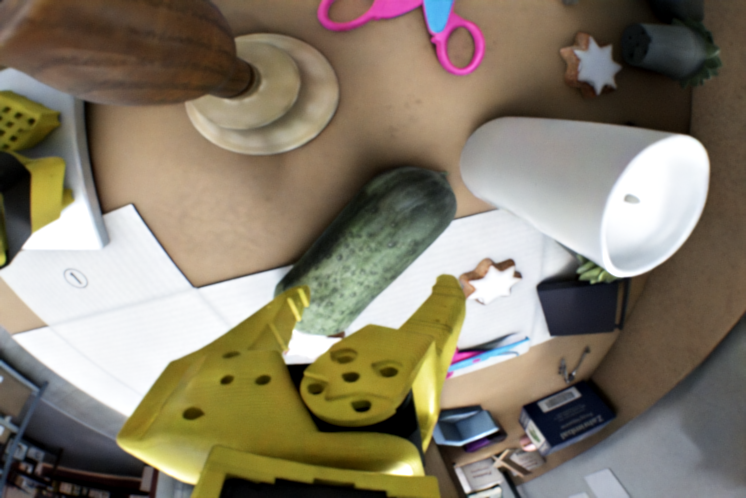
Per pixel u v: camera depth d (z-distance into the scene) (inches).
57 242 5.43
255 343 3.30
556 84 6.53
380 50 5.45
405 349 2.32
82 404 59.32
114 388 9.49
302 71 4.29
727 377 8.75
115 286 7.02
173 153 5.74
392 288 9.10
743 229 7.24
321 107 5.54
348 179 7.04
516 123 5.86
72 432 69.79
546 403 18.66
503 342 12.37
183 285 7.52
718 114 6.63
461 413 15.78
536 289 10.48
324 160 6.65
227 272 7.73
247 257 7.61
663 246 4.48
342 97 5.92
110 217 6.00
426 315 3.57
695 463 9.16
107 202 5.88
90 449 80.96
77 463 95.63
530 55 5.97
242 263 7.68
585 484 21.98
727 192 7.56
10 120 3.15
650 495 12.03
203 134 5.54
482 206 8.24
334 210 7.41
